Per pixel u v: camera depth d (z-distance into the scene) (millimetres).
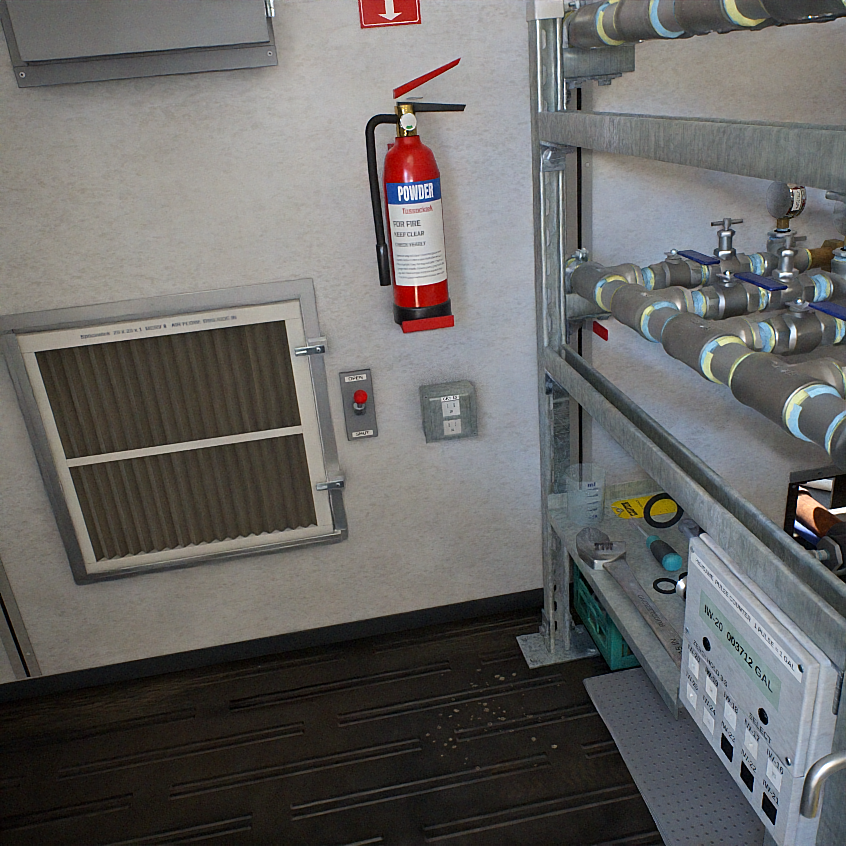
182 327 1384
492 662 1628
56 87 1234
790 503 1803
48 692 1649
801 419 750
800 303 962
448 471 1618
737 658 793
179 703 1593
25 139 1254
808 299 1134
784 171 633
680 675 1041
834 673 673
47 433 1414
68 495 1466
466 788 1345
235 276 1393
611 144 959
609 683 1534
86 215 1312
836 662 660
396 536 1656
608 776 1343
